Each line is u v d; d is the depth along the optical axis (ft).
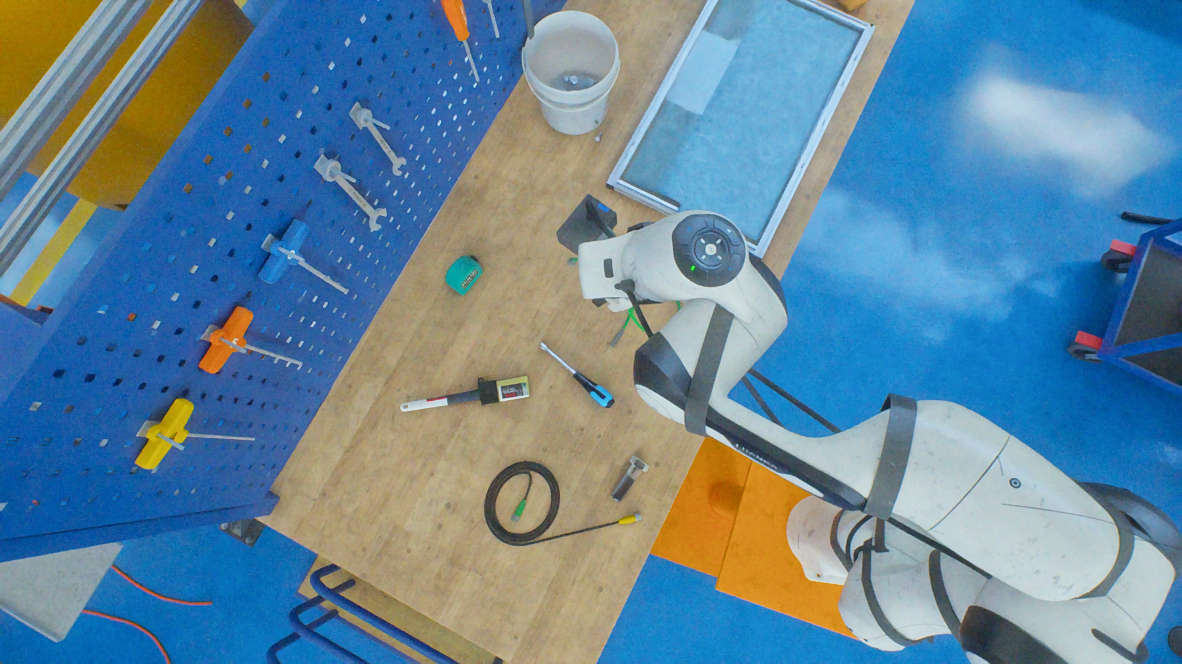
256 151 2.354
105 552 3.950
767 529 3.907
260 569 6.763
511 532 4.021
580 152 4.544
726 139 4.521
